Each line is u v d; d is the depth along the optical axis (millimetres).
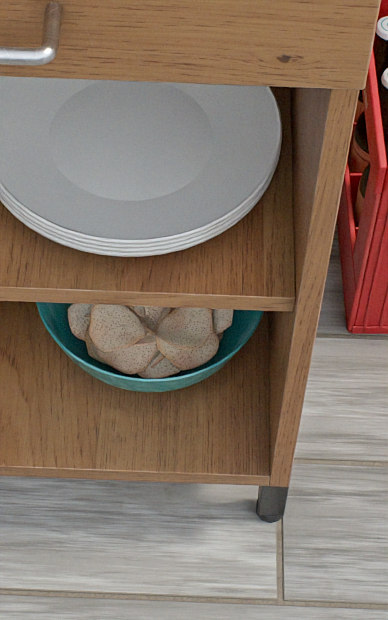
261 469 1350
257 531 1445
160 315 1403
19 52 853
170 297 1156
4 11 884
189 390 1398
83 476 1357
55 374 1406
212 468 1350
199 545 1435
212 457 1357
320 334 1585
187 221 1155
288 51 902
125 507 1457
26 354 1419
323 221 1058
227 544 1436
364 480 1480
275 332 1350
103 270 1164
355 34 889
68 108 1238
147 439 1366
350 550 1435
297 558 1429
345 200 1603
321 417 1522
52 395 1392
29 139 1212
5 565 1418
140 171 1199
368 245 1464
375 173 1391
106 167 1201
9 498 1461
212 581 1413
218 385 1402
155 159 1207
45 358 1416
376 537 1444
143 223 1156
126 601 1399
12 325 1438
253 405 1390
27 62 854
